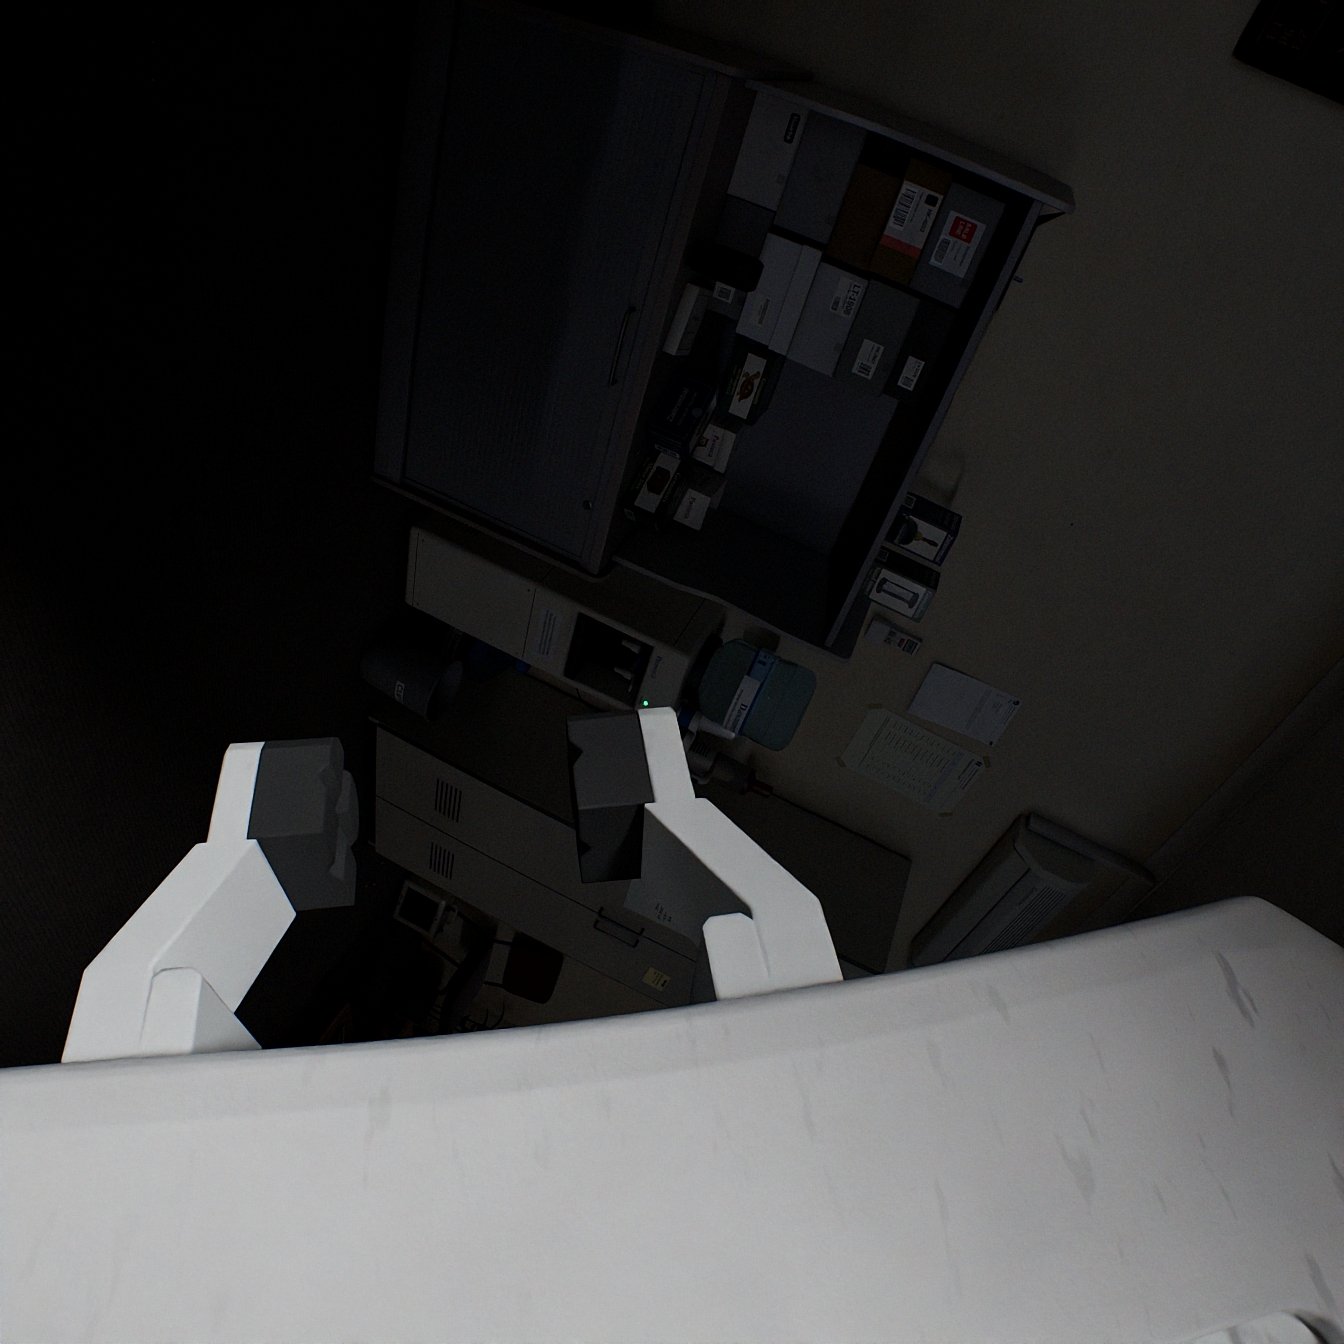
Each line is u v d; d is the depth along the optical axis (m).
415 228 1.788
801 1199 0.068
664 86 1.473
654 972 3.139
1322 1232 0.067
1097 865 2.820
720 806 3.037
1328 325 1.703
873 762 2.909
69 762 1.579
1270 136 1.551
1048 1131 0.073
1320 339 1.725
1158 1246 0.066
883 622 2.567
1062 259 1.847
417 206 1.755
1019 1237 0.066
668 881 0.111
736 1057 0.076
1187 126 1.596
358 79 1.471
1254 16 1.441
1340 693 2.127
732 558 2.354
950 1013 0.080
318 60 1.359
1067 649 2.417
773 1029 0.079
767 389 2.045
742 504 2.498
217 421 1.589
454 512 2.208
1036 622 2.406
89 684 1.552
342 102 1.466
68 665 1.476
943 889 3.139
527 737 3.024
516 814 2.873
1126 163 1.681
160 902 0.090
